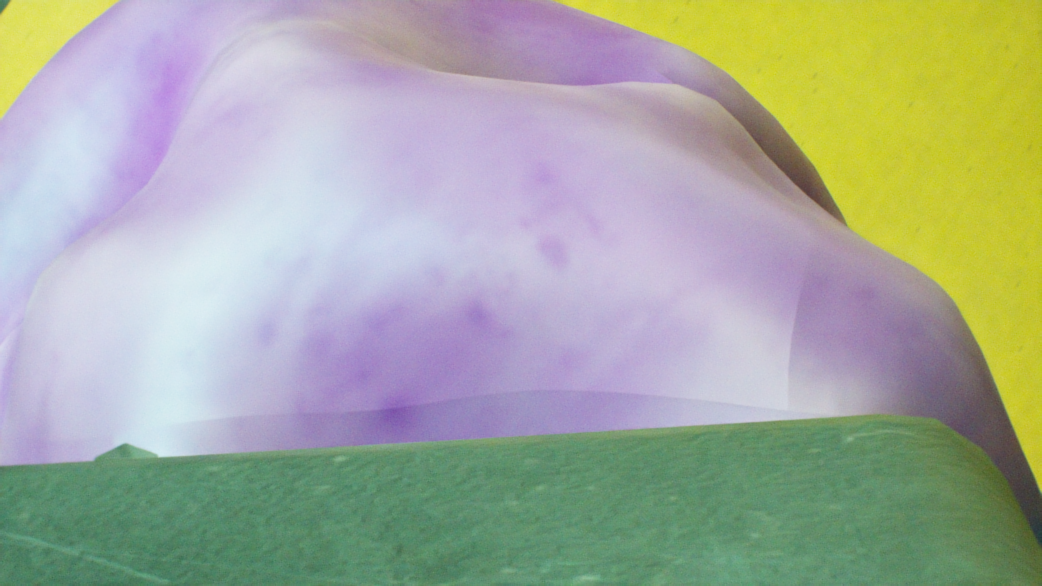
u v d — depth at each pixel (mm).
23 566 61
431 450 67
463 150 159
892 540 59
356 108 162
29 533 63
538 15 243
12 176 231
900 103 397
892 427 66
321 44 174
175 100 222
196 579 59
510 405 150
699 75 239
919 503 61
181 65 224
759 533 60
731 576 57
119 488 66
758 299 152
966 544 59
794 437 66
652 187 157
